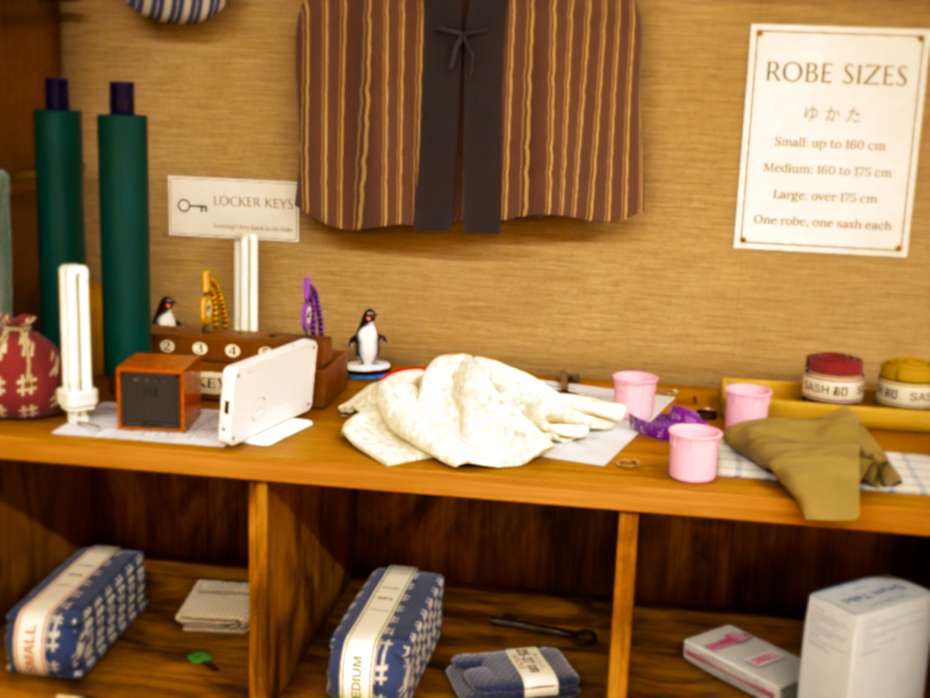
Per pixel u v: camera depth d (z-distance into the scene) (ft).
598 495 3.856
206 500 5.497
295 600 4.501
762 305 5.040
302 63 4.877
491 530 5.333
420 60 4.752
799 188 4.921
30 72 4.976
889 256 4.929
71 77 5.264
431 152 4.803
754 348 5.079
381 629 4.333
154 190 5.312
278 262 5.297
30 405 4.252
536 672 4.427
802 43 4.809
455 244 5.171
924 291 4.937
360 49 4.781
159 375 4.171
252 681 4.209
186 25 5.148
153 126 5.256
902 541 5.085
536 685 4.375
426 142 4.799
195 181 5.272
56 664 4.378
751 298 5.040
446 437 4.005
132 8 5.167
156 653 4.650
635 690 4.503
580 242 5.095
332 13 4.801
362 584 5.335
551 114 4.693
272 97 5.157
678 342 5.119
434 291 5.224
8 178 4.467
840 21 4.779
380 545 5.421
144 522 5.562
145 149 4.325
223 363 4.585
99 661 4.571
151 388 4.184
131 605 4.885
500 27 4.665
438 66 4.729
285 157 5.201
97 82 5.252
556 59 4.662
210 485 5.480
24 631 4.367
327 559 4.935
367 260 5.239
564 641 4.870
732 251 5.014
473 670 4.449
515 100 4.745
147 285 4.423
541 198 4.756
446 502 5.336
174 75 5.198
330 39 4.822
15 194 4.924
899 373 4.586
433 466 3.960
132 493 5.542
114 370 4.429
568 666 4.506
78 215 4.599
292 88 5.138
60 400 4.244
